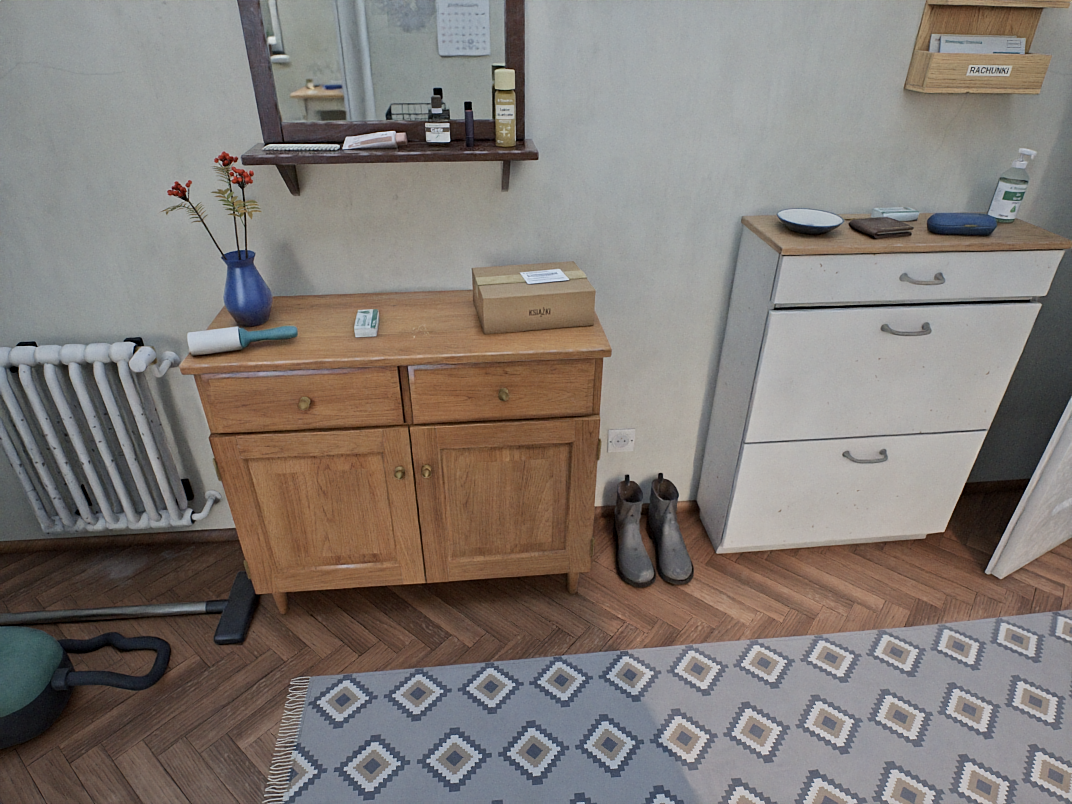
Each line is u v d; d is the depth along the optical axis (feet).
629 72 5.057
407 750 5.018
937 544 6.976
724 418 6.360
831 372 5.615
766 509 6.364
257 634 5.940
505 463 5.306
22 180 5.011
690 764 4.939
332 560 5.672
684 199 5.614
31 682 4.796
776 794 4.751
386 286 5.749
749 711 5.311
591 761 4.957
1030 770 4.891
